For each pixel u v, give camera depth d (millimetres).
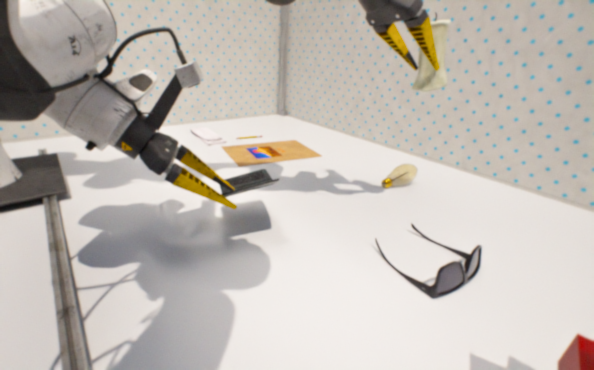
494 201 759
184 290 429
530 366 351
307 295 433
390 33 508
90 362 327
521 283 482
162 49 1146
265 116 1549
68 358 309
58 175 699
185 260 489
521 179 835
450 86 922
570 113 724
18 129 967
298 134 1256
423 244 568
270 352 349
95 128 363
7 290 412
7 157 655
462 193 794
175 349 346
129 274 453
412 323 398
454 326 397
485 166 898
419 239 582
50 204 595
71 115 352
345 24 1168
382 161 996
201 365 331
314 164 935
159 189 718
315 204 692
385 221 638
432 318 408
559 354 367
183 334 365
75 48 283
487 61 831
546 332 397
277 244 542
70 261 472
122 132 384
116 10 1014
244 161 922
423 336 381
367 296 438
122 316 383
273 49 1452
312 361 342
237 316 393
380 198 739
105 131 367
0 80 229
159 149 395
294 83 1484
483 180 888
